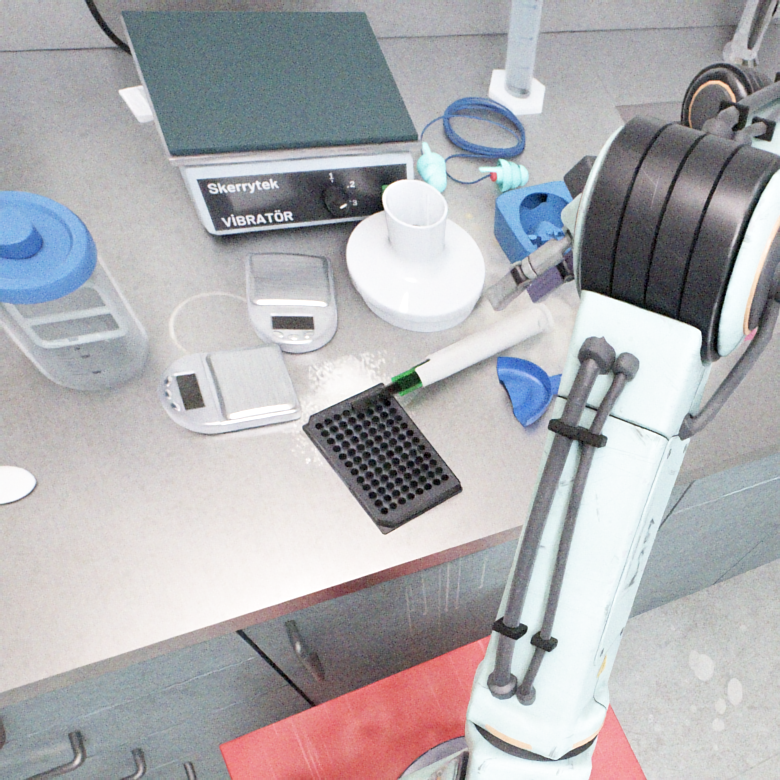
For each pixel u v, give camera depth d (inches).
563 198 28.51
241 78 23.06
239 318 24.72
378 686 25.32
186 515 22.13
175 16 23.12
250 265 24.83
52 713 23.83
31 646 19.86
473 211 29.05
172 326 23.96
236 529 22.41
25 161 24.40
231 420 22.95
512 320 26.31
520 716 11.24
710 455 28.41
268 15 24.20
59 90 25.62
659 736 60.82
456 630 37.41
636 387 9.26
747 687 64.62
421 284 25.34
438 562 24.96
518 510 25.31
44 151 24.71
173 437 22.79
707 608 66.08
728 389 10.00
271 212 24.90
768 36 38.40
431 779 17.99
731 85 14.82
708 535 43.00
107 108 25.92
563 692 10.98
